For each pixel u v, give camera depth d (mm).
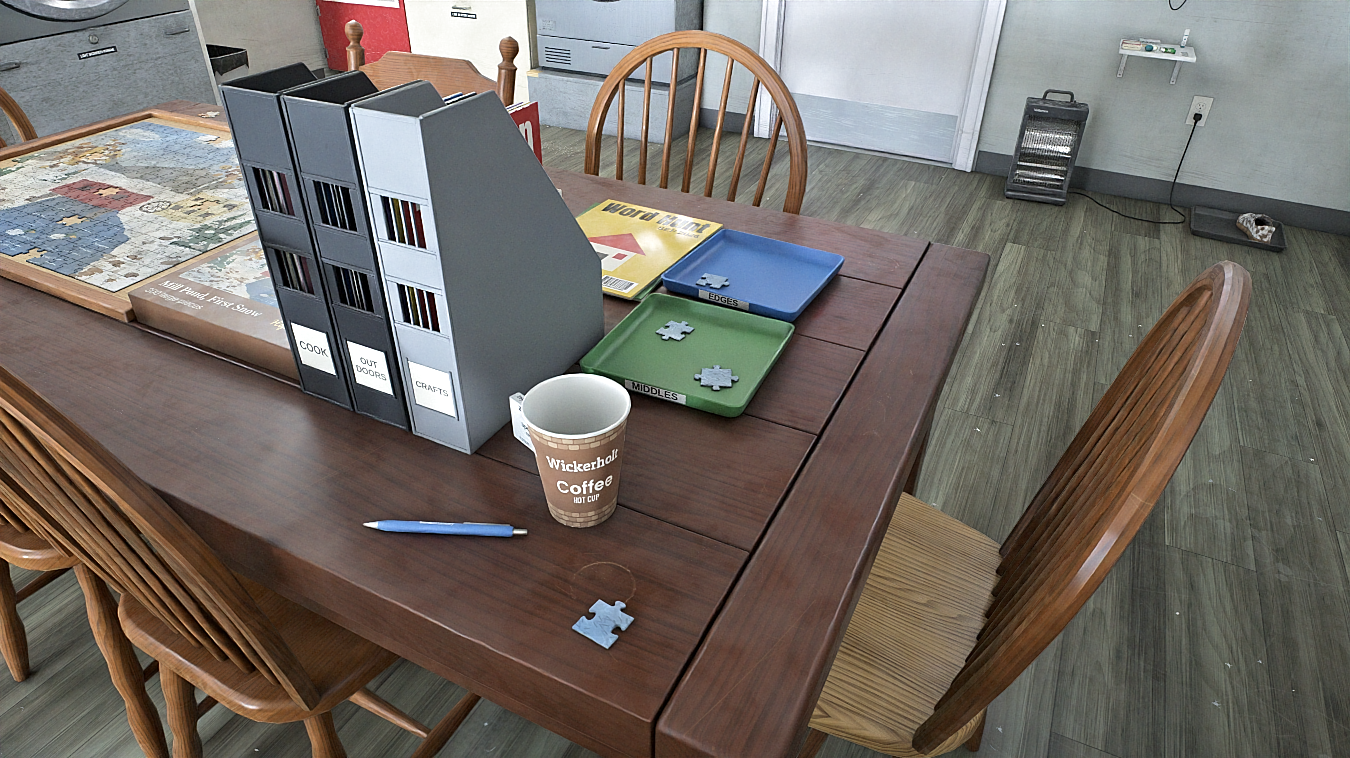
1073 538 725
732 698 563
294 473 755
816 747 1158
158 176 1391
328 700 914
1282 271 2916
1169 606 1606
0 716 1362
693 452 790
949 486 1906
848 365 923
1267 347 2460
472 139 664
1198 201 3390
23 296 1039
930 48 3606
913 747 866
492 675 615
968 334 2498
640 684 571
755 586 648
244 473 754
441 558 669
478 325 738
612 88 1522
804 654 594
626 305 1035
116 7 3328
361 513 712
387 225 682
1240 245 3104
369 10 4517
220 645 871
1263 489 1905
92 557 986
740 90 4072
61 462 646
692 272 1109
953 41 3550
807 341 966
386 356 765
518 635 605
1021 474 1945
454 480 750
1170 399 668
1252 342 2484
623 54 3924
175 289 972
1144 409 748
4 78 3065
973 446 2033
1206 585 1653
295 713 901
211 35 4201
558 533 695
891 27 3637
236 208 1270
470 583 647
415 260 684
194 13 3686
